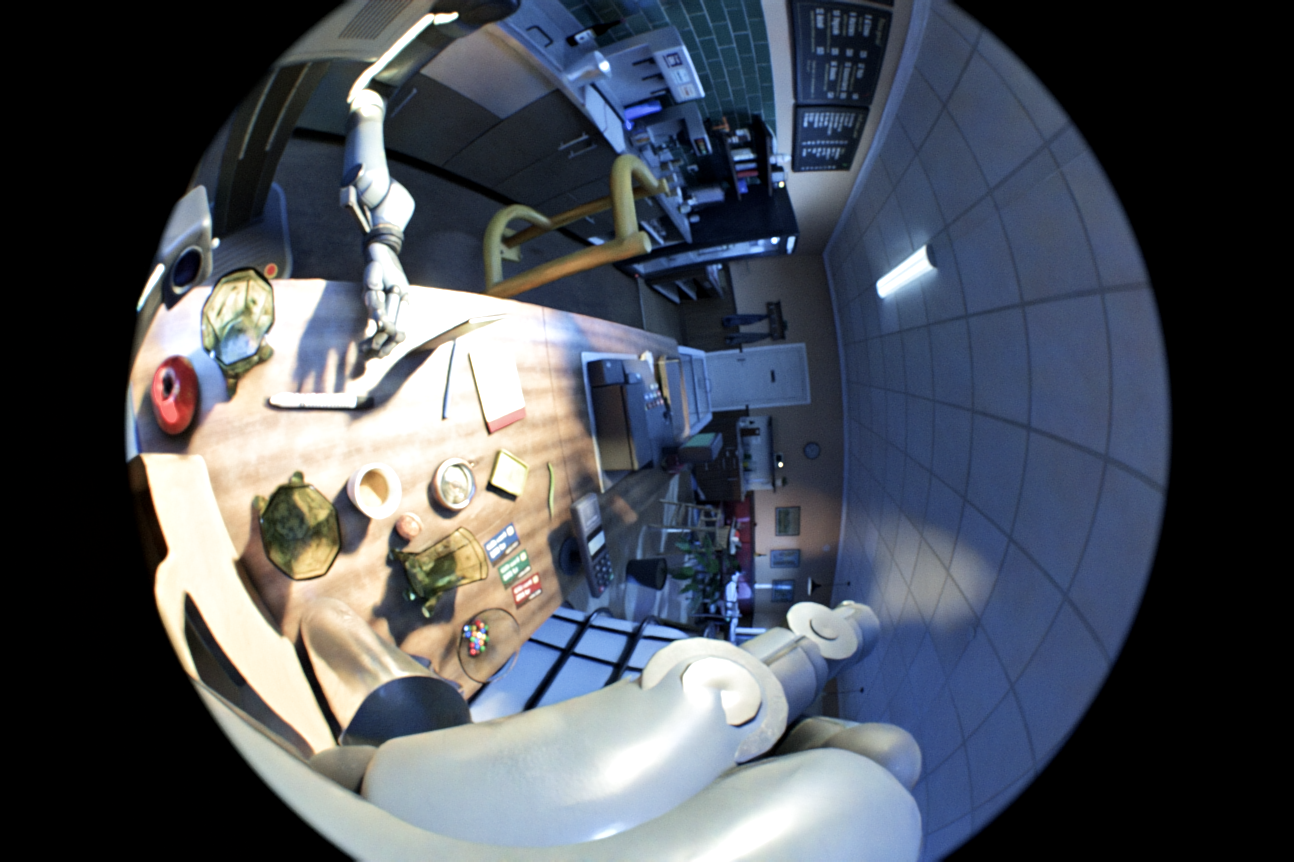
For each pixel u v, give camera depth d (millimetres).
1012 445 933
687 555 5095
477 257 1510
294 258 554
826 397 5019
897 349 2520
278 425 197
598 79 797
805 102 1229
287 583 172
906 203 1544
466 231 1408
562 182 1544
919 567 2019
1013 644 567
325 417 263
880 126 1263
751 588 6019
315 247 633
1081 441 399
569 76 758
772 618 5871
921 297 1814
